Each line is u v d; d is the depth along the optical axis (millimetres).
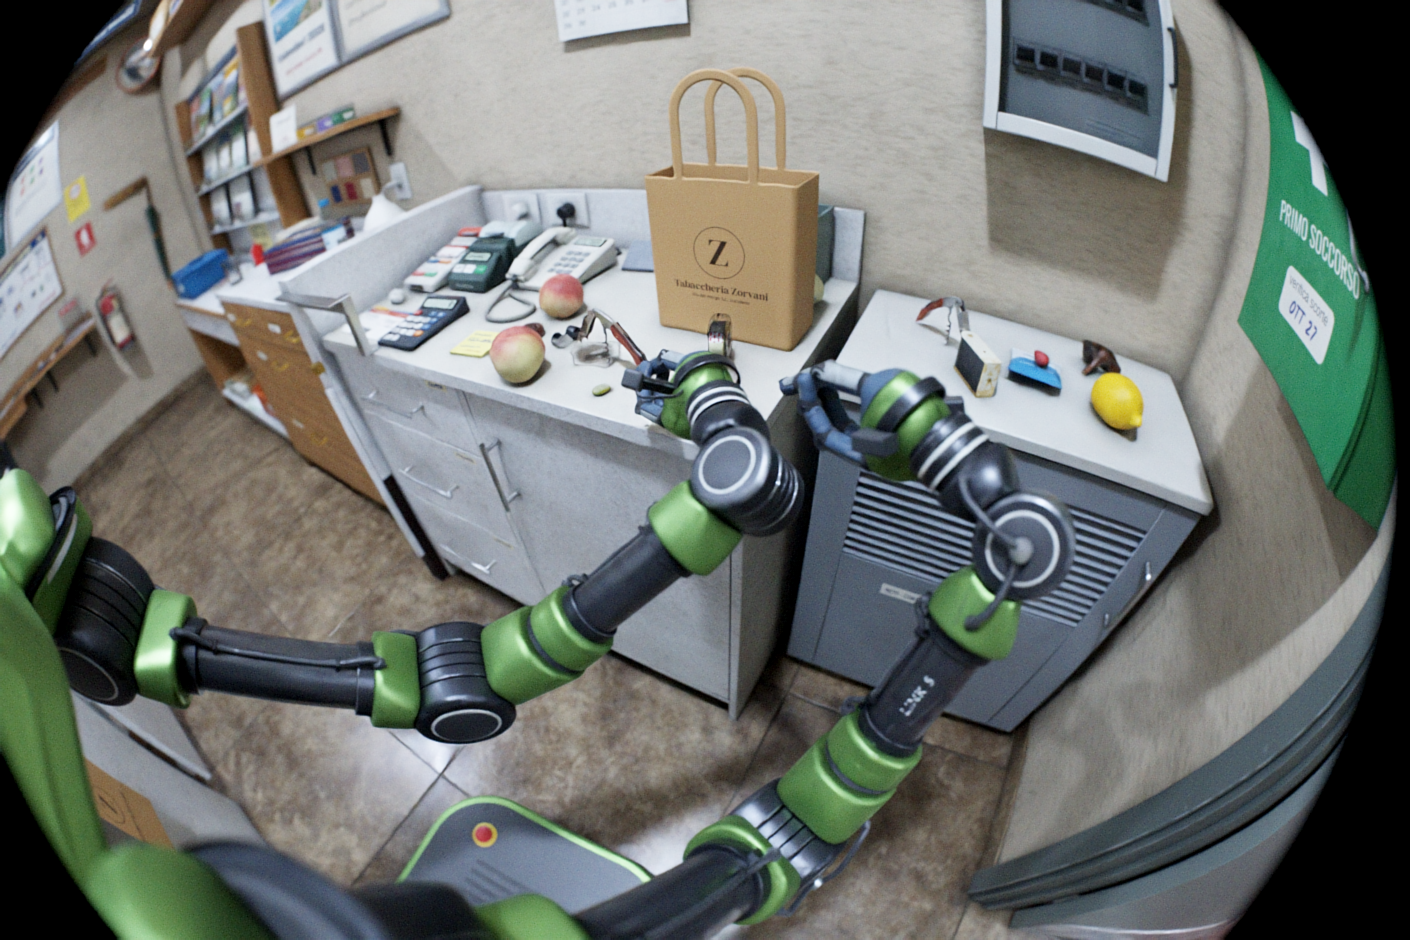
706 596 884
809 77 755
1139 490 560
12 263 1157
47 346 1736
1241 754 273
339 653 415
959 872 857
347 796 1071
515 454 901
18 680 82
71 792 78
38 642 121
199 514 1924
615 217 1128
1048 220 703
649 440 678
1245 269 459
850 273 953
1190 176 491
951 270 861
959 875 852
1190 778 351
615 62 887
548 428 800
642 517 826
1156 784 429
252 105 1300
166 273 2459
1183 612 542
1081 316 768
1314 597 241
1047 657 832
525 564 1202
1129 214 607
